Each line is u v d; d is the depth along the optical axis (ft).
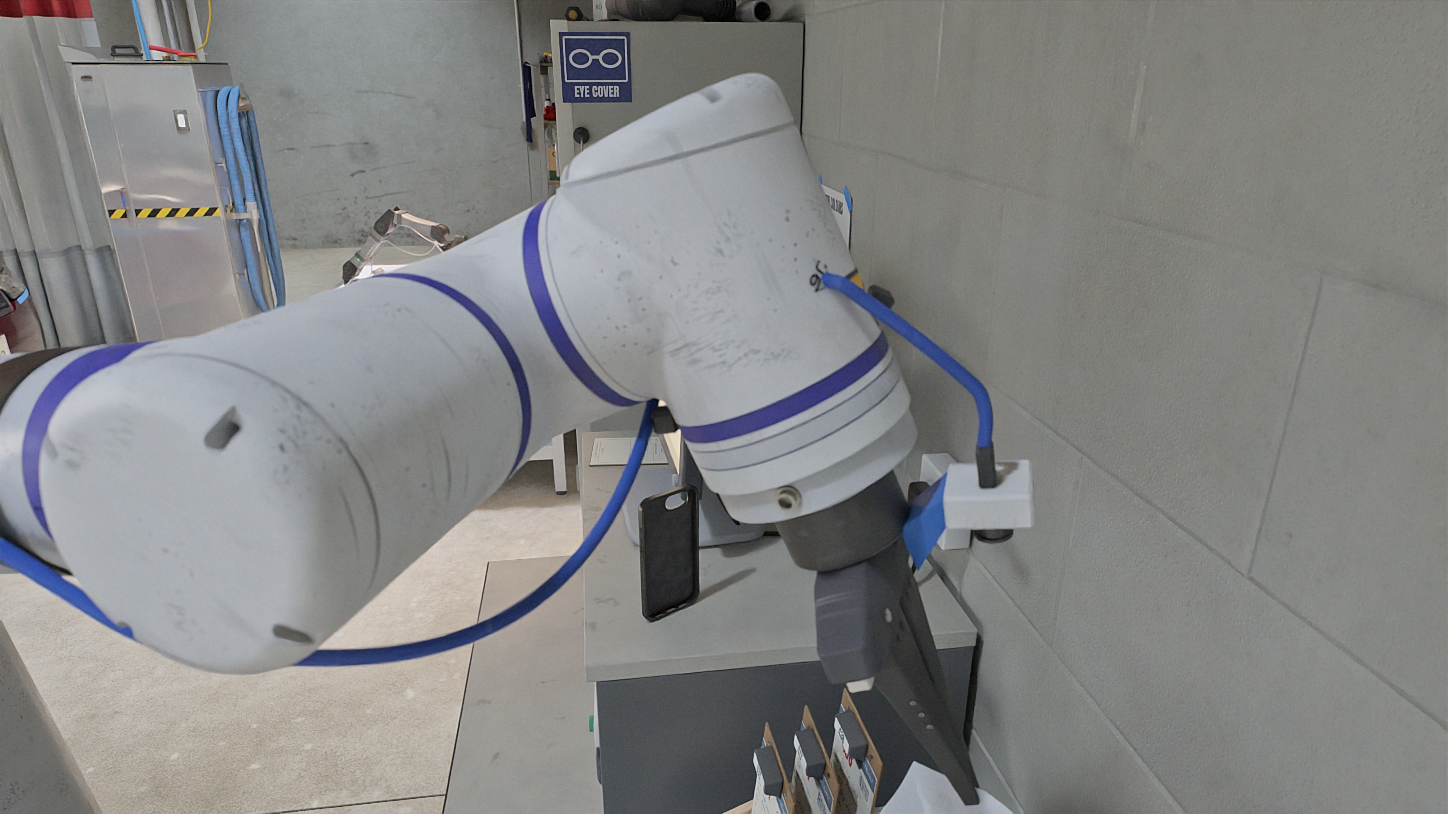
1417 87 1.457
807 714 2.896
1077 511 2.570
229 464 0.757
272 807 7.335
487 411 1.040
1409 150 1.477
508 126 30.022
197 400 0.756
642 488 4.166
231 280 17.058
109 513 0.816
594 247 1.139
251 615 0.815
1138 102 2.189
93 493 0.812
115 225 16.414
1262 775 1.892
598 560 3.656
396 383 0.915
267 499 0.761
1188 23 1.993
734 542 3.751
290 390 0.809
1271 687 1.852
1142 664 2.297
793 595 3.410
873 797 2.651
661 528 3.176
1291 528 1.771
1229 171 1.891
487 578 4.999
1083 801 2.619
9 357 1.083
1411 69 1.466
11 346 12.774
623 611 3.310
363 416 0.856
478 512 12.238
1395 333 1.518
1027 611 2.907
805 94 5.394
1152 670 2.256
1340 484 1.648
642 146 1.058
